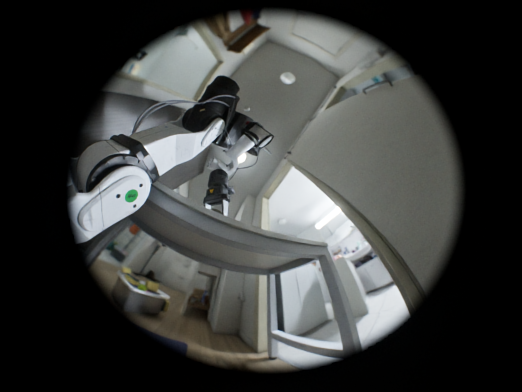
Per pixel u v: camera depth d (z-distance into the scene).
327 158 0.508
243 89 1.066
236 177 2.037
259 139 0.374
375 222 0.164
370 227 0.194
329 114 0.663
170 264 1.292
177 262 1.363
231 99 0.232
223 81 0.158
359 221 0.242
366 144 0.264
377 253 0.176
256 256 0.377
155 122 0.307
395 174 0.139
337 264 0.711
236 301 0.467
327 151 0.532
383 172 0.181
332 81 0.831
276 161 1.864
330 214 2.202
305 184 2.146
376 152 0.215
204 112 0.206
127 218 0.230
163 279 0.794
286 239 0.289
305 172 0.777
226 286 0.574
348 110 0.407
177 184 0.996
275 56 0.596
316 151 0.664
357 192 0.263
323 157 0.551
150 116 0.239
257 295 0.414
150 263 0.822
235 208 2.518
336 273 0.225
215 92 0.178
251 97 1.172
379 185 0.188
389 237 0.108
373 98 0.189
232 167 0.429
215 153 1.733
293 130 1.529
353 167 0.313
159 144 0.120
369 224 0.202
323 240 2.231
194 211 0.214
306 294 0.535
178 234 0.309
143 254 0.685
